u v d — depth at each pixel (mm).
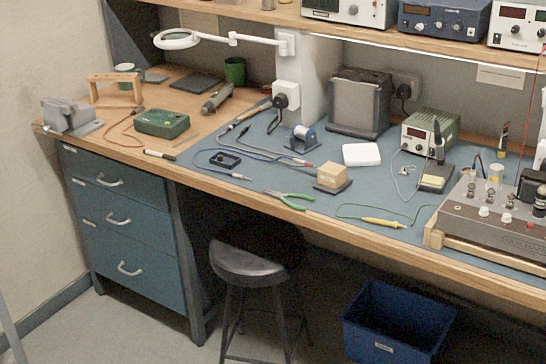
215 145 2139
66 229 2712
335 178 1830
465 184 1669
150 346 2588
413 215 1743
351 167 1975
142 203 2287
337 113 2165
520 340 2466
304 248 2109
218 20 2542
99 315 2756
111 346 2598
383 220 1704
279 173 1965
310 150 2072
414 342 2524
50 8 2347
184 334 2636
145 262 2466
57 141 2431
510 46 1655
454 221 1563
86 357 2553
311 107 2194
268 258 2058
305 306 2744
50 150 2526
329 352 2516
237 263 2047
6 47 2241
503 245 1517
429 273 2588
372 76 2069
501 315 2397
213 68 2686
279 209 1816
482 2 1718
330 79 2118
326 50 2172
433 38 1784
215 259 2080
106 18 2507
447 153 2021
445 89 2116
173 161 2060
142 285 2567
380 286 2527
